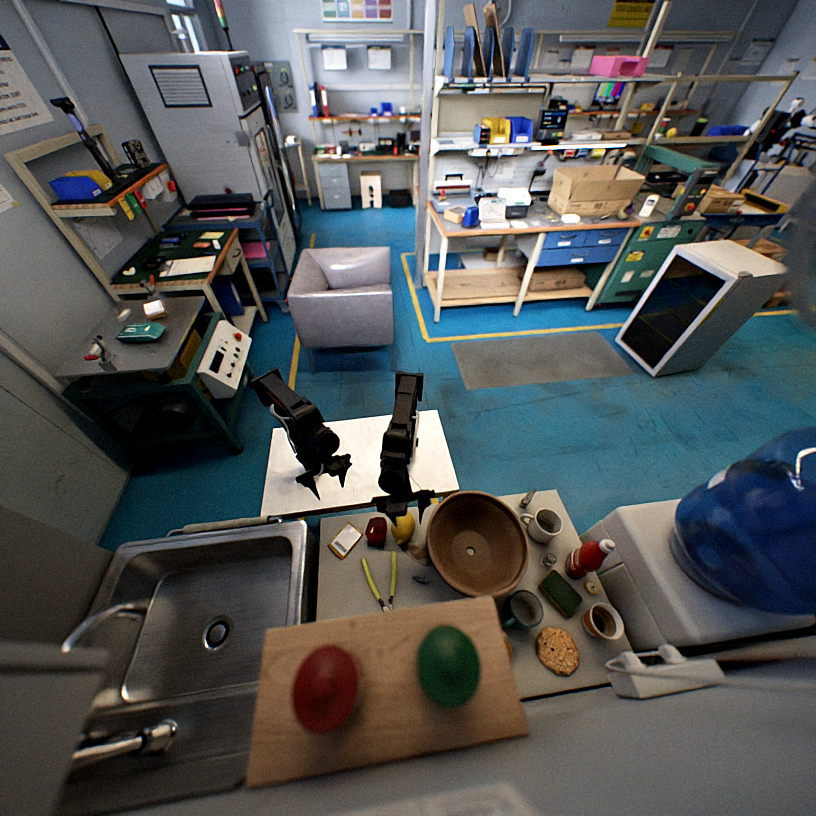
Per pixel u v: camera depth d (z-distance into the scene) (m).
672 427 2.208
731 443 2.121
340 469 0.826
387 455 0.767
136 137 2.303
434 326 2.985
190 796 0.416
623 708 0.518
